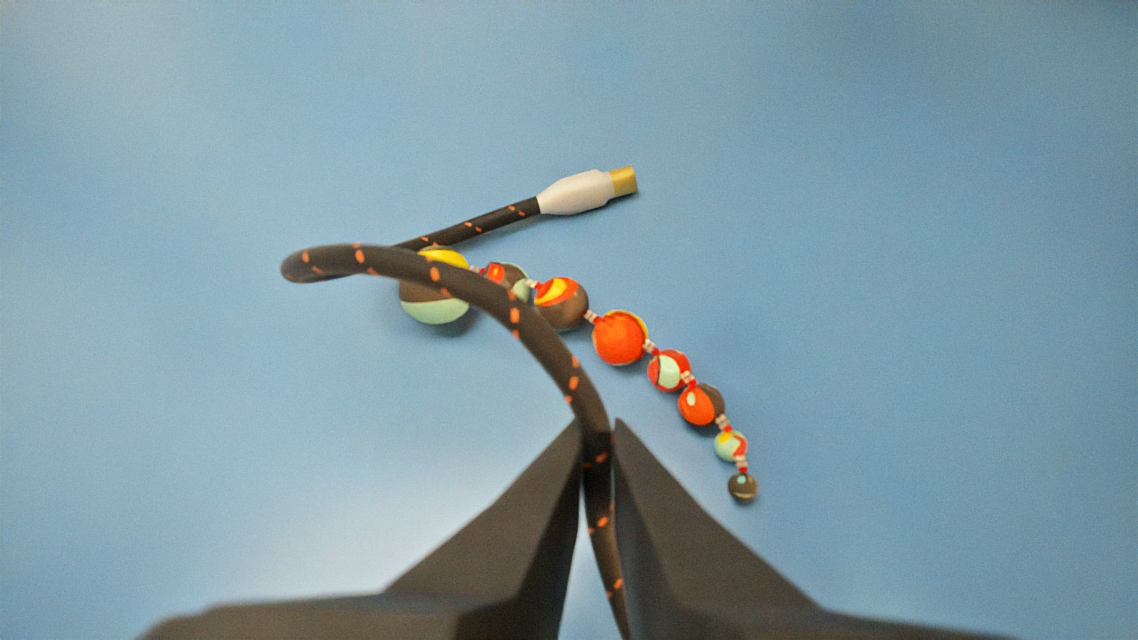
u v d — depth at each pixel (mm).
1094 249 176
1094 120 201
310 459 171
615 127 226
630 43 250
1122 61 213
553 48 254
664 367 161
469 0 280
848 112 216
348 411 177
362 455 170
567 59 249
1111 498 142
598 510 119
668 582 72
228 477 171
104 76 282
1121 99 204
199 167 241
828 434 158
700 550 78
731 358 172
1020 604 134
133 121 262
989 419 155
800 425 160
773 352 171
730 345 174
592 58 248
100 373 195
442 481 163
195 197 233
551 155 222
